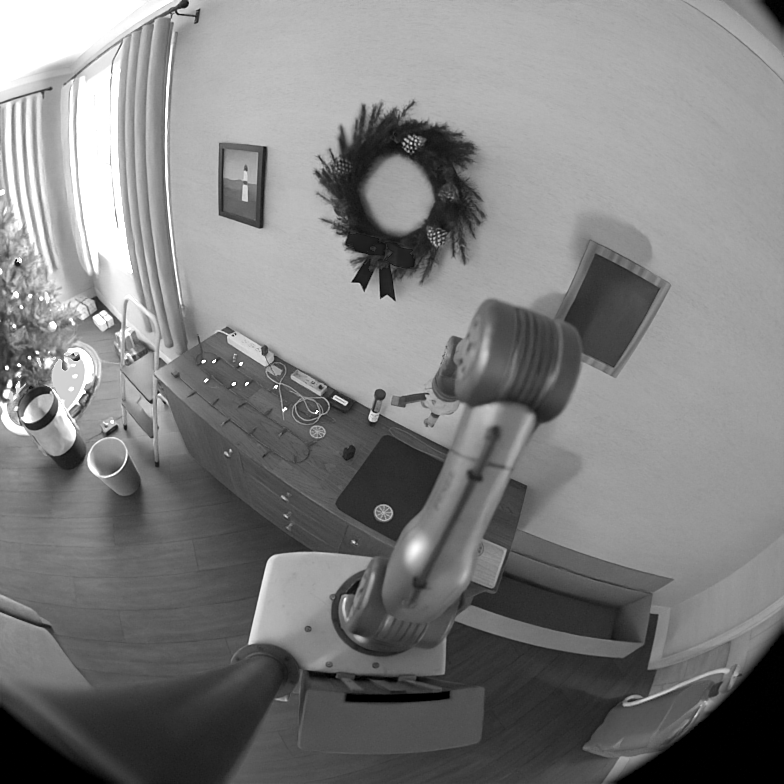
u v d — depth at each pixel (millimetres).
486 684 811
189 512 1431
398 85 656
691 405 575
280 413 1155
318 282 1085
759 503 403
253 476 1121
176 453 1703
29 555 807
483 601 1219
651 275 533
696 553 650
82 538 1072
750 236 331
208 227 1260
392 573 242
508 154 620
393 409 1182
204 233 1292
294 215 1006
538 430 899
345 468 1014
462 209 694
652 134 409
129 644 722
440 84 609
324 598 348
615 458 780
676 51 254
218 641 910
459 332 902
